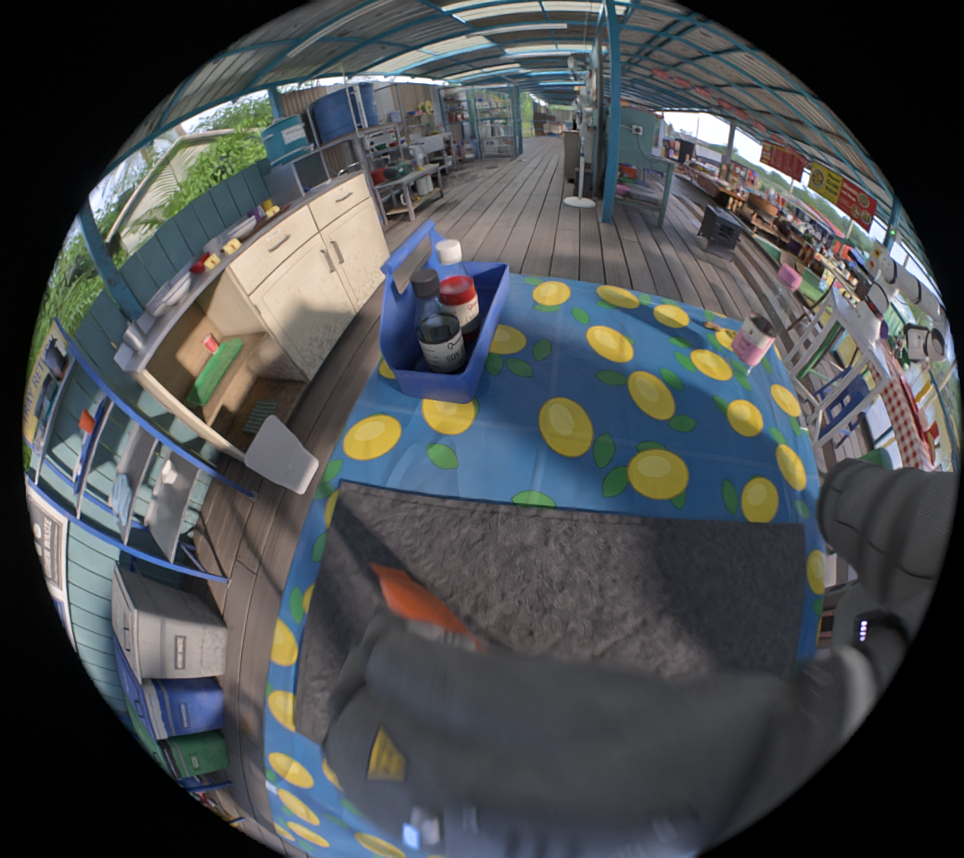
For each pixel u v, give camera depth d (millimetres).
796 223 2169
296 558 274
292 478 1022
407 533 281
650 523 264
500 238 2073
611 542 260
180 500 731
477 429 338
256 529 1036
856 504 61
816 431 821
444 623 183
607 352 382
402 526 285
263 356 1192
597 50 823
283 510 1077
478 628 232
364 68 1318
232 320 957
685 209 2737
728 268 1859
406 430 346
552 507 287
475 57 1990
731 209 3005
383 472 321
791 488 255
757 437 299
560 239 2018
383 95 2028
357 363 1460
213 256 665
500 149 4092
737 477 278
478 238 2100
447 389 331
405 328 335
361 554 272
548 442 323
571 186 2992
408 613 179
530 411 344
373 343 1526
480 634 229
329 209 1069
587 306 436
